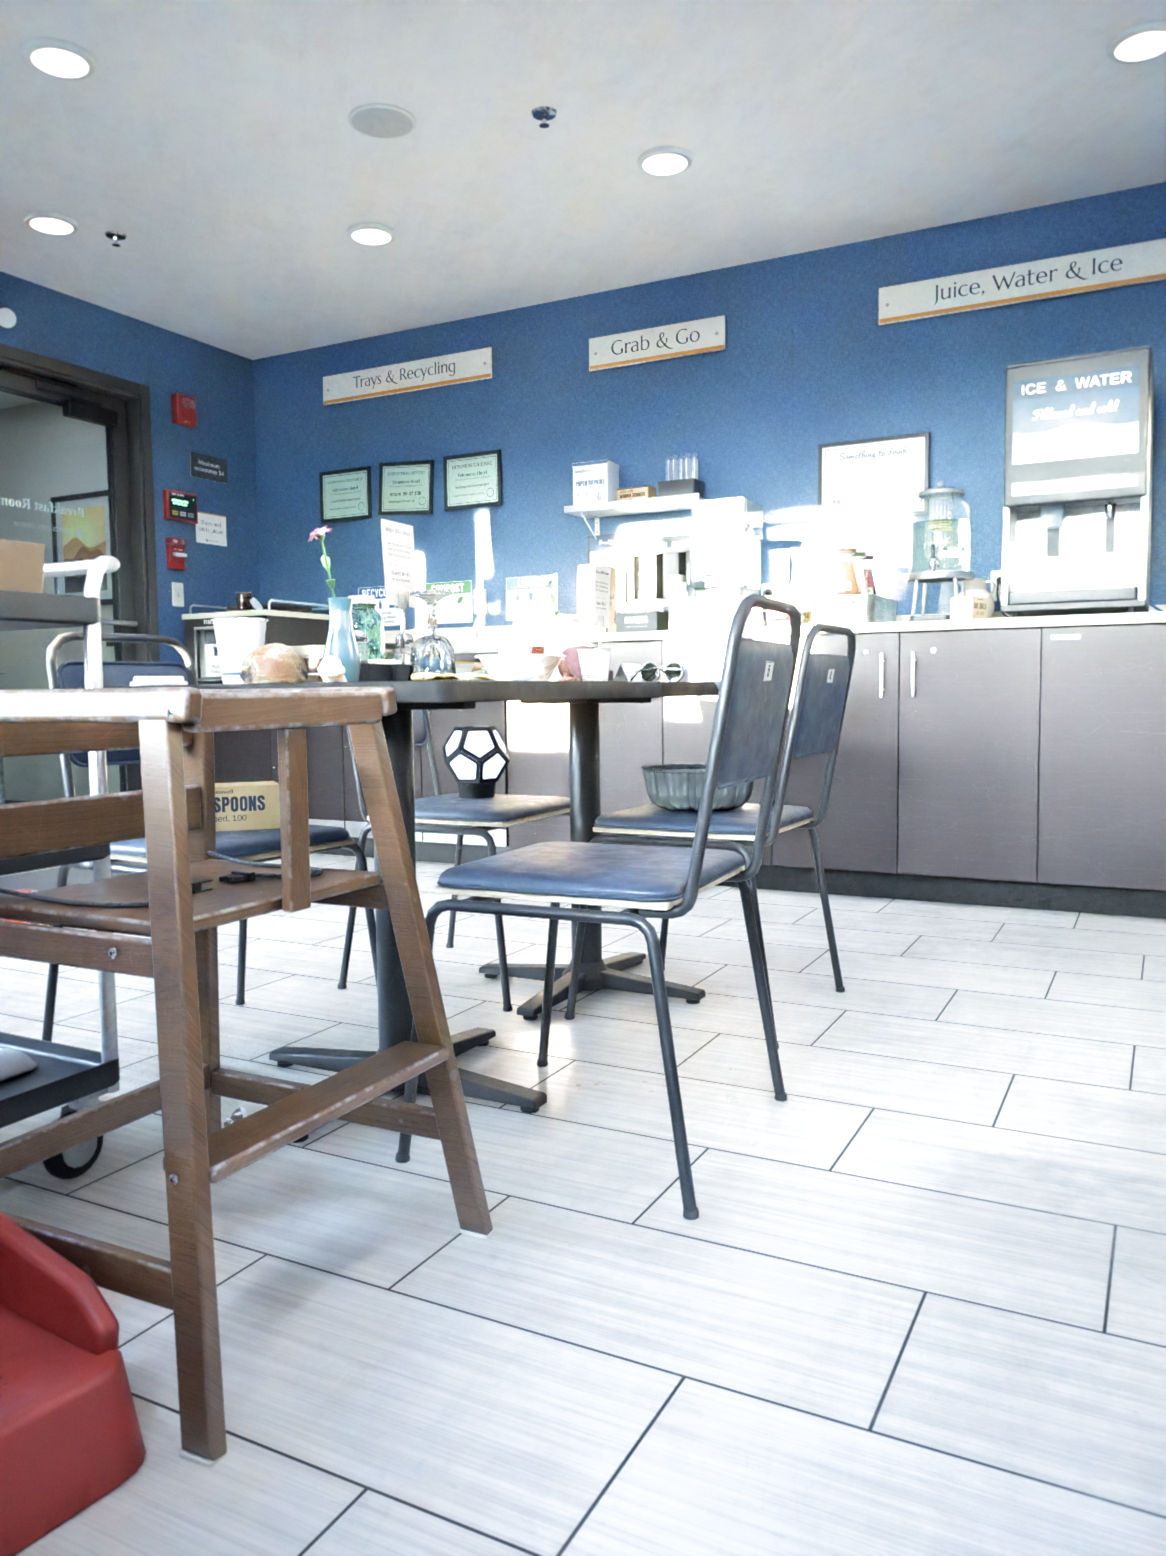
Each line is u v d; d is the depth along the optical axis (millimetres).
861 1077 2133
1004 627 3597
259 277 4702
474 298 4982
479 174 3789
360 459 5582
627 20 2928
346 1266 1450
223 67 3126
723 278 4659
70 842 1410
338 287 4828
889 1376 1206
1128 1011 2544
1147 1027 2423
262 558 5921
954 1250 1474
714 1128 1893
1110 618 3449
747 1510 1011
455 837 4750
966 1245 1487
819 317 4487
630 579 4621
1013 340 4163
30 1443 984
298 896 1307
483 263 4576
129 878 1449
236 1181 1708
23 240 4294
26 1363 1076
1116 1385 1186
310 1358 1250
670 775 2500
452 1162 1521
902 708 3782
